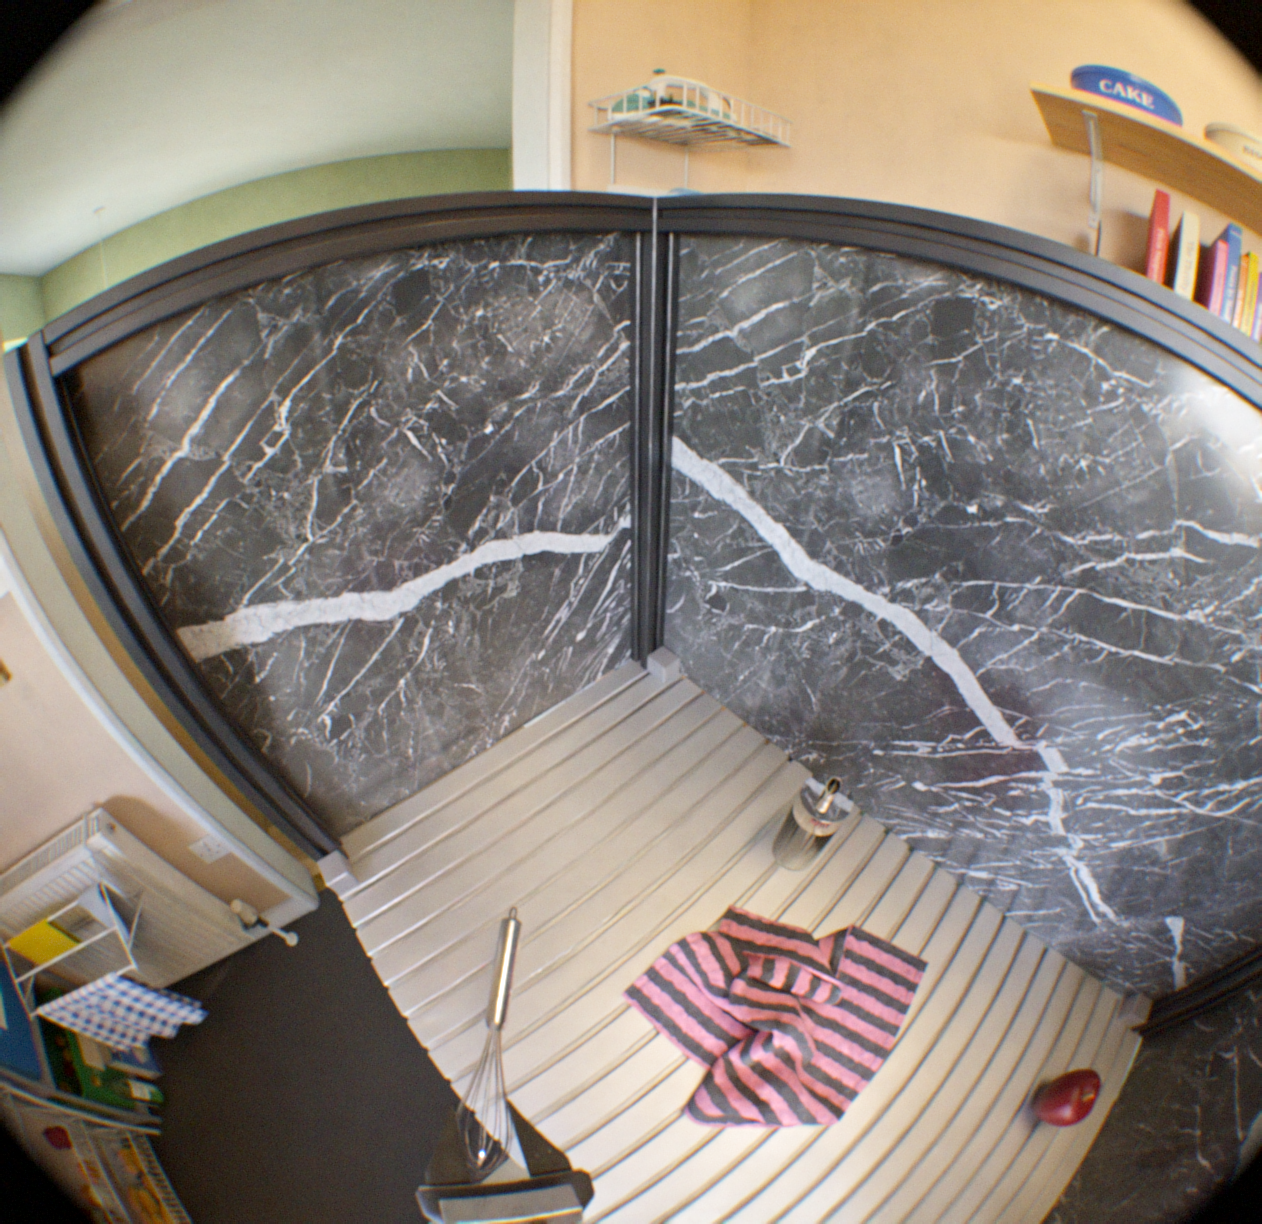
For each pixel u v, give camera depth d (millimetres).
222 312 238
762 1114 319
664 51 571
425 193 3172
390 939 479
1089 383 239
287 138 1610
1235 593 189
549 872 569
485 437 471
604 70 552
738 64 663
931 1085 329
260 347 277
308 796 509
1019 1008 376
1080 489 280
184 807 708
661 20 510
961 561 392
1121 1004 318
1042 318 244
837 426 431
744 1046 381
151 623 272
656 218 410
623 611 778
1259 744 181
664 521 673
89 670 498
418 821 617
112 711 542
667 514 670
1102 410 240
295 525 373
